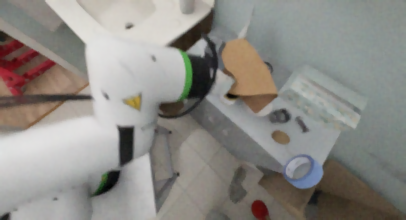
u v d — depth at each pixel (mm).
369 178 627
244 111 451
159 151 1150
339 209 781
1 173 124
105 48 142
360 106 385
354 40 336
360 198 705
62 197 302
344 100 411
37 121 1235
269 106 431
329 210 813
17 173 129
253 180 1074
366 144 514
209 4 542
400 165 478
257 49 545
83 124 179
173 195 1036
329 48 384
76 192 327
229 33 576
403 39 282
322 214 827
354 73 384
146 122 202
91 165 170
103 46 142
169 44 491
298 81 413
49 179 144
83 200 333
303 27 393
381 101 385
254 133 425
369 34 311
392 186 566
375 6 278
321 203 876
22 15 735
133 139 197
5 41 1578
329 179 783
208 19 588
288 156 401
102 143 178
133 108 174
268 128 431
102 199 487
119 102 163
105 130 183
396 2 258
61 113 1267
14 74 1194
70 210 301
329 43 376
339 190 786
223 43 239
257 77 383
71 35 957
